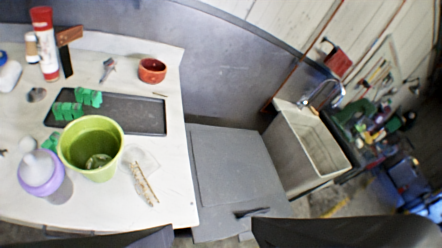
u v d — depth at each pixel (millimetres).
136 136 394
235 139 868
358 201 2067
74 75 426
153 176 343
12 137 219
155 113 470
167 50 649
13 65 271
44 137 267
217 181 644
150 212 286
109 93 434
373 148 1335
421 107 3183
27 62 356
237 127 1230
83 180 263
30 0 314
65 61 371
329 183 1746
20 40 382
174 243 909
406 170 3304
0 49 314
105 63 470
